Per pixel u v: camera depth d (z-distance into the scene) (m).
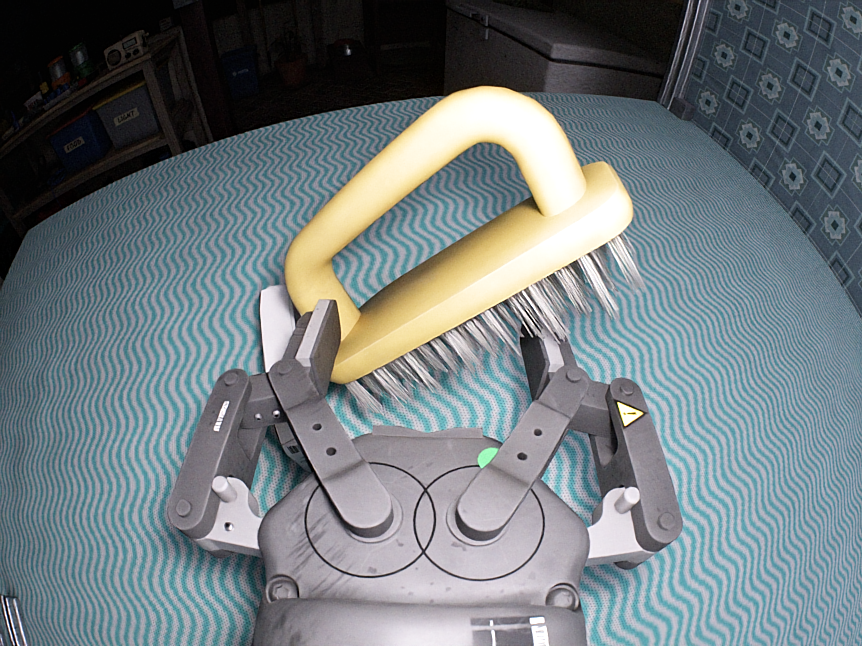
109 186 0.424
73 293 0.302
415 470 0.093
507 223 0.133
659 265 0.327
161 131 1.162
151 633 0.138
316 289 0.161
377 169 0.116
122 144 1.113
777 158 0.406
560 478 0.219
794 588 0.133
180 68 1.215
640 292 0.306
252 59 2.329
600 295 0.106
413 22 2.761
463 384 0.258
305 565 0.071
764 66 0.343
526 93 0.549
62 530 0.164
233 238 0.340
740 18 0.331
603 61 0.905
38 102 0.770
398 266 0.317
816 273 0.342
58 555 0.150
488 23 1.119
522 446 0.092
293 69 2.437
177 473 0.211
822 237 0.357
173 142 1.191
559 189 0.102
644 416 0.103
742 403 0.241
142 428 0.227
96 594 0.142
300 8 2.372
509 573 0.070
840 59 0.177
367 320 0.166
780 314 0.296
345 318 0.173
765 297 0.309
